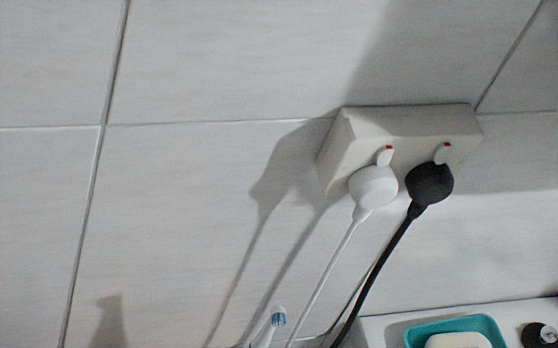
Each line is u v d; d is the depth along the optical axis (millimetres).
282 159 800
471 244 1014
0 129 686
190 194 810
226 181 807
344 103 755
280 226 889
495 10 705
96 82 667
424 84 760
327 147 783
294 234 908
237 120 744
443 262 1033
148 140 735
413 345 1076
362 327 1083
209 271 927
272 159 796
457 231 981
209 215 844
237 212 851
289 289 1000
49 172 739
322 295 1031
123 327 981
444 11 693
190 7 629
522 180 926
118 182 771
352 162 763
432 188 782
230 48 671
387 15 681
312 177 834
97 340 991
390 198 779
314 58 701
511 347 1115
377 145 751
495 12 707
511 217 984
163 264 895
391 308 1100
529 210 981
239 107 728
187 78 686
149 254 874
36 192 756
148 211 816
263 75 703
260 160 793
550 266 1110
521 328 1134
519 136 858
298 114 753
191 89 697
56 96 669
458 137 769
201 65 678
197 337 1042
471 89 781
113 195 784
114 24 625
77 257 853
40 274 859
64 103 677
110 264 872
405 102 774
